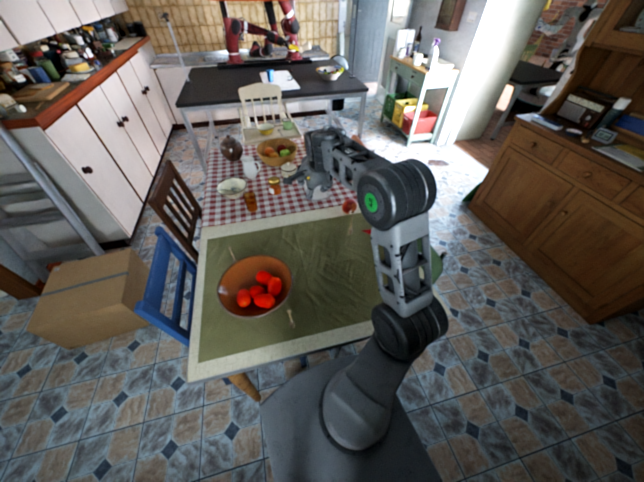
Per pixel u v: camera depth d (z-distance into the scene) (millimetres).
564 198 1619
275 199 1319
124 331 1588
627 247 1374
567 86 1679
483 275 1888
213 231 1158
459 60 2731
